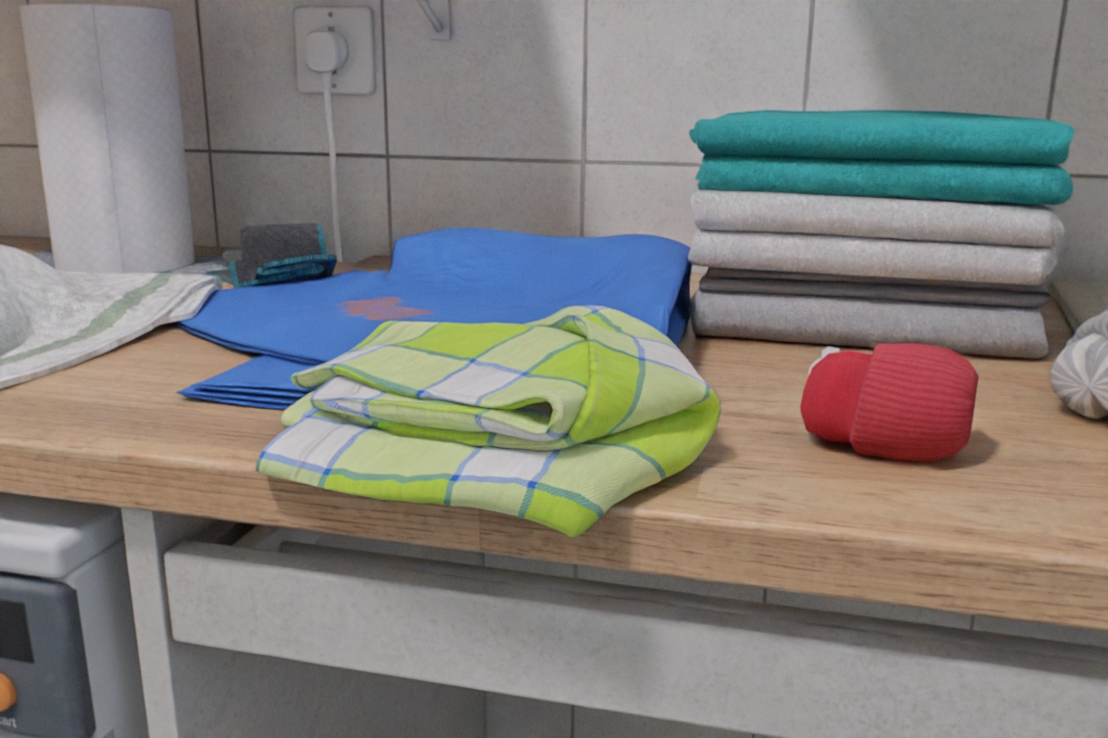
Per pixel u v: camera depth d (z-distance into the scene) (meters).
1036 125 0.597
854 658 0.421
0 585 0.503
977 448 0.488
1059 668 0.406
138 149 0.868
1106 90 0.811
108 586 0.529
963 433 0.452
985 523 0.404
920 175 0.618
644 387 0.429
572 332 0.496
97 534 0.518
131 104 0.856
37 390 0.564
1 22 1.045
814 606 1.001
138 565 0.504
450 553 0.961
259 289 0.778
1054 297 0.828
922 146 0.610
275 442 0.450
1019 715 0.409
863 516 0.410
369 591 0.473
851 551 0.395
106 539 0.525
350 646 0.485
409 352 0.496
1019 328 0.632
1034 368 0.627
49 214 0.892
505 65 0.926
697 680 0.442
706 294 0.686
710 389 0.452
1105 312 0.546
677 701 0.448
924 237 0.629
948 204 0.621
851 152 0.626
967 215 0.614
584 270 0.741
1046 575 0.379
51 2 1.024
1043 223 0.603
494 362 0.466
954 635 0.479
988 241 0.619
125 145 0.861
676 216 0.926
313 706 0.690
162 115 0.881
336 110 0.980
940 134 0.604
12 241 1.074
